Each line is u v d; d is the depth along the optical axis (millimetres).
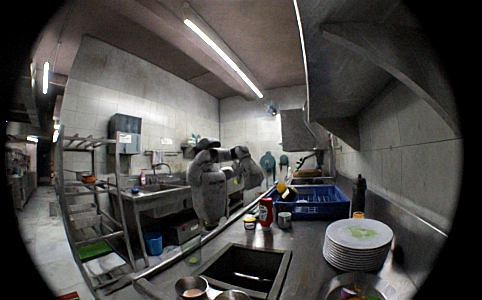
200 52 1889
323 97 573
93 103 1416
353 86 435
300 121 1853
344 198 747
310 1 156
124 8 864
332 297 217
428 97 121
